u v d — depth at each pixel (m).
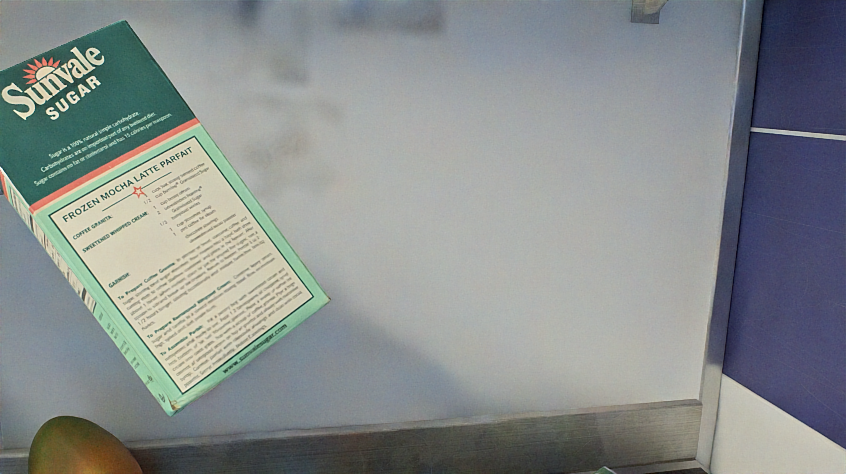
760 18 0.875
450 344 0.879
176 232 0.336
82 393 0.794
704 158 0.904
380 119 0.805
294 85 0.777
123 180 0.332
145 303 0.322
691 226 0.920
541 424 0.883
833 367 0.779
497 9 0.809
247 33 0.756
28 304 0.762
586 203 0.881
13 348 0.768
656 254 0.917
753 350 0.909
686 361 0.960
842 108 0.760
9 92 0.322
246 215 0.355
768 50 0.871
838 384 0.772
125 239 0.325
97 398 0.799
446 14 0.797
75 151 0.327
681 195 0.907
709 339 0.954
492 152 0.841
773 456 0.875
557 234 0.881
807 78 0.809
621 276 0.912
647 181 0.893
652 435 0.923
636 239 0.906
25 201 0.314
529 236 0.873
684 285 0.935
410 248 0.843
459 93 0.819
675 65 0.870
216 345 0.329
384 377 0.869
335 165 0.805
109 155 0.333
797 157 0.827
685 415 0.928
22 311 0.763
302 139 0.791
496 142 0.840
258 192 0.792
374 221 0.827
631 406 0.915
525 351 0.904
